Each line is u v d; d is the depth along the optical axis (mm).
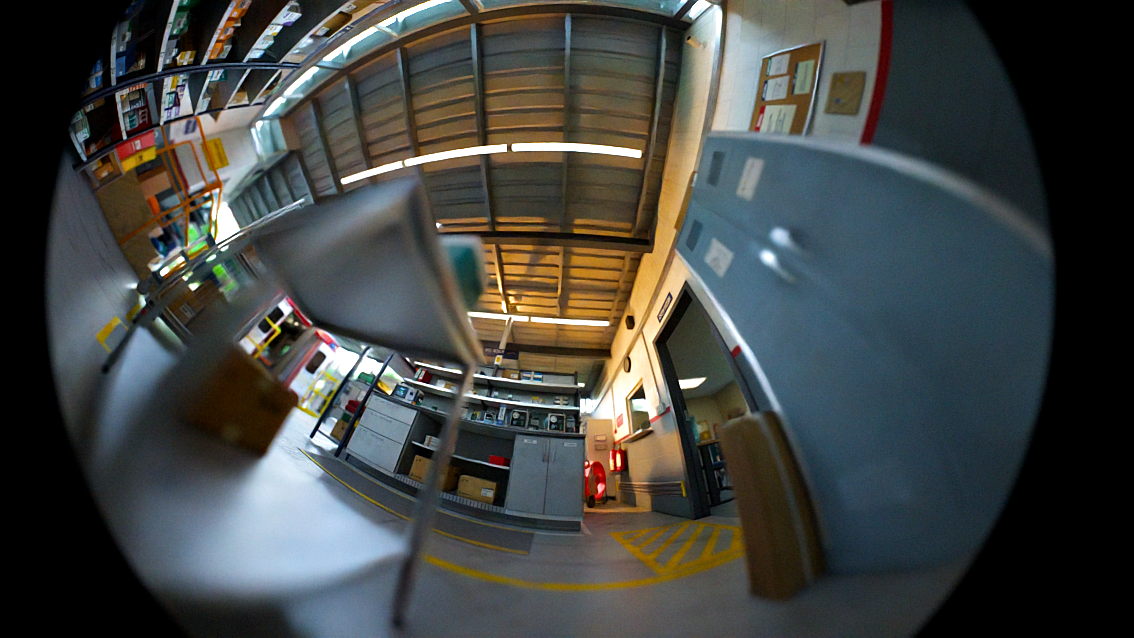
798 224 415
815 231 352
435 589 204
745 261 699
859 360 190
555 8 1042
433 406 2185
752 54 538
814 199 337
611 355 4598
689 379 4252
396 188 314
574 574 409
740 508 299
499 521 1042
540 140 2239
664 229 2336
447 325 513
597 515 1512
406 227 331
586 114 1981
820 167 288
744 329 683
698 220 1066
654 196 2552
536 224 3059
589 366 5571
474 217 3003
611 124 2025
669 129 1939
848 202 223
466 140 2248
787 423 369
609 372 4588
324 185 2525
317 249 156
